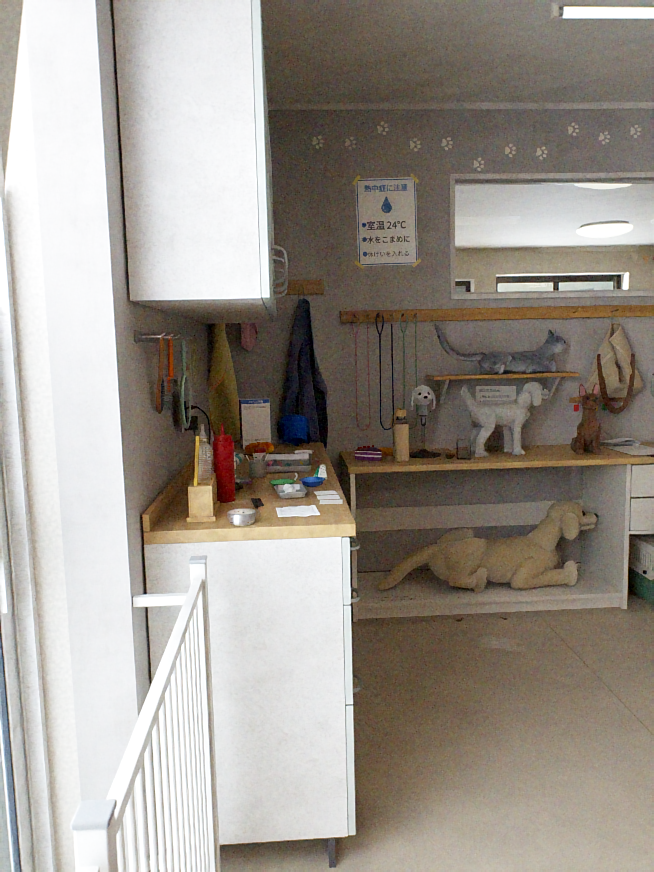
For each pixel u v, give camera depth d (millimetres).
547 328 3636
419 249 3546
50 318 1396
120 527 1455
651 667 2734
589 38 2766
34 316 1394
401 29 2649
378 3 2444
